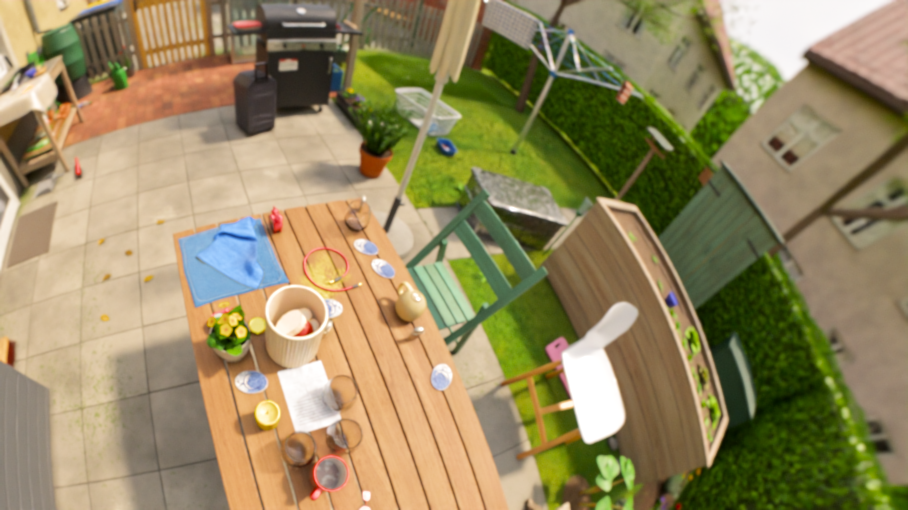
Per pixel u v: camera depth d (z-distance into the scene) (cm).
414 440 83.4
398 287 95.2
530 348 175.0
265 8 170.9
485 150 257.3
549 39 206.2
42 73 180.1
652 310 108.8
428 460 81.2
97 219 214.7
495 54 324.4
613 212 134.1
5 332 180.5
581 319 171.3
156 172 233.1
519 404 161.6
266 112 232.7
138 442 156.2
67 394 165.2
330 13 176.3
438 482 78.9
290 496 78.6
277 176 227.7
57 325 181.5
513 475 146.6
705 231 101.7
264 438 84.2
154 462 152.6
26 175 242.8
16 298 190.4
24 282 195.3
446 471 80.5
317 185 223.9
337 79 275.1
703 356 94.0
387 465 81.1
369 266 104.5
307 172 230.0
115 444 155.6
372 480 79.8
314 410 86.8
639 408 126.9
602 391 115.7
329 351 93.1
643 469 120.8
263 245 107.4
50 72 189.3
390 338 94.7
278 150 241.4
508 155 260.8
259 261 104.9
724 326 116.4
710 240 98.3
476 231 203.0
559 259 179.0
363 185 225.0
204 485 148.9
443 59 89.6
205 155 239.9
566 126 277.0
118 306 185.5
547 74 256.9
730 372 88.7
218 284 101.6
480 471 79.5
